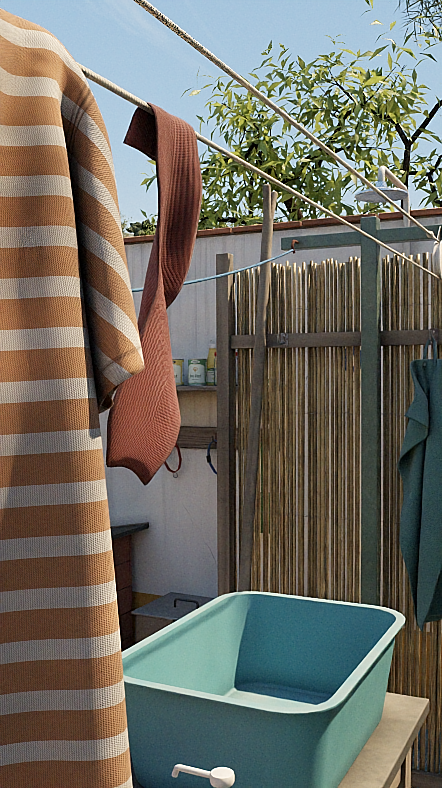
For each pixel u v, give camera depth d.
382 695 1.475
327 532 2.196
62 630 0.505
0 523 0.502
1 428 0.504
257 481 2.288
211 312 3.253
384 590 2.123
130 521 3.450
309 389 2.213
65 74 0.542
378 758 1.354
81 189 0.540
